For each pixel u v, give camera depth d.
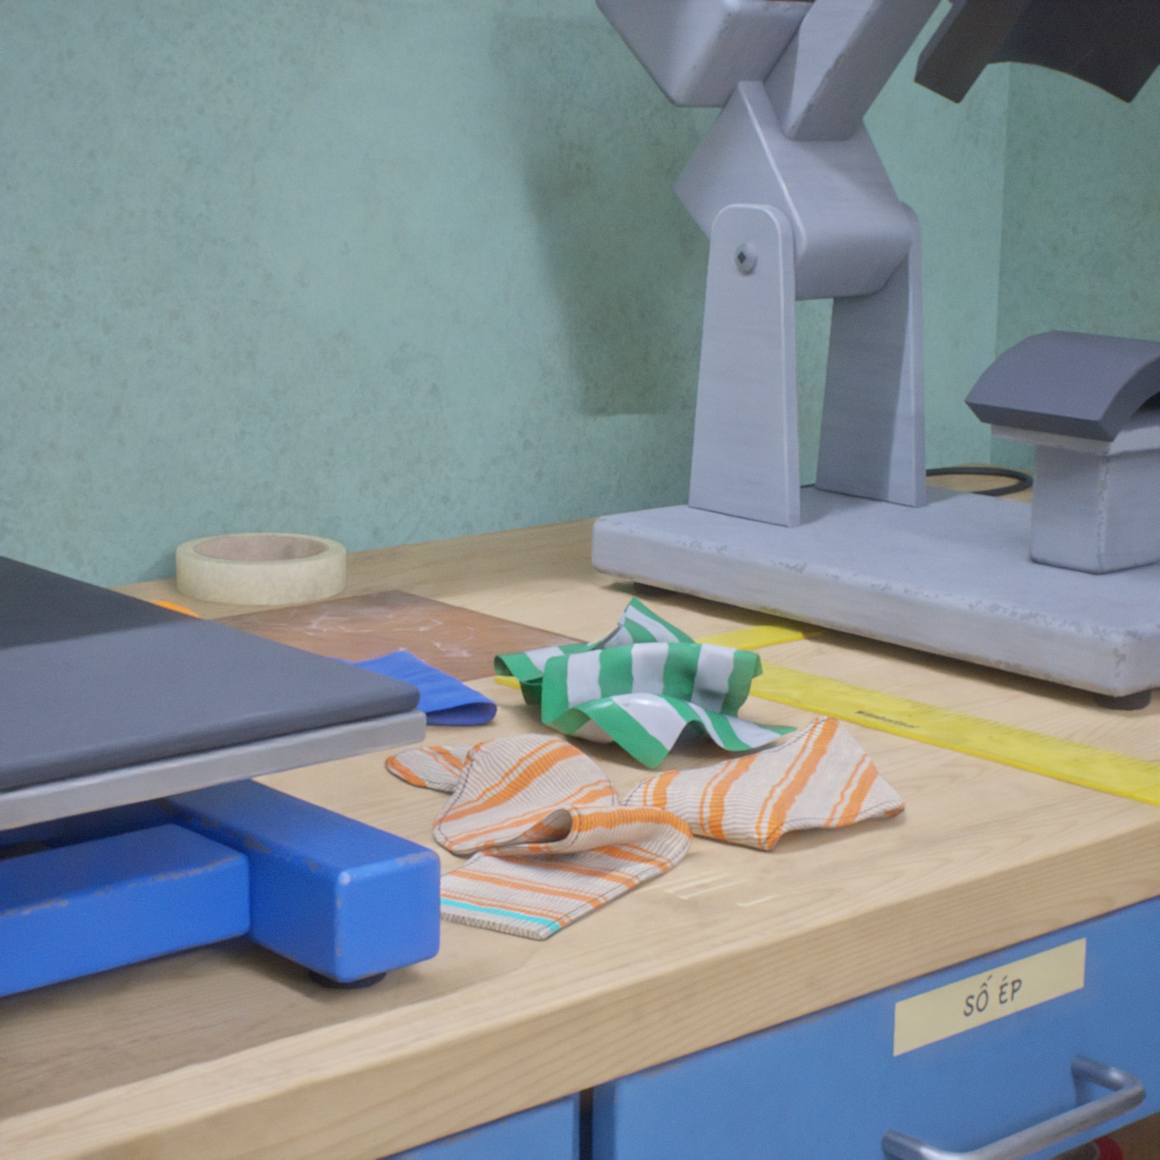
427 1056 0.838
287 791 1.115
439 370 1.693
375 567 1.594
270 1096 0.797
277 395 1.609
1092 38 1.422
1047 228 2.018
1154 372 1.337
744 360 1.511
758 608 1.433
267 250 1.587
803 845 1.051
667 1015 0.912
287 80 1.576
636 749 1.155
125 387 1.535
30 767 0.774
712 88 1.500
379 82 1.622
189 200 1.543
